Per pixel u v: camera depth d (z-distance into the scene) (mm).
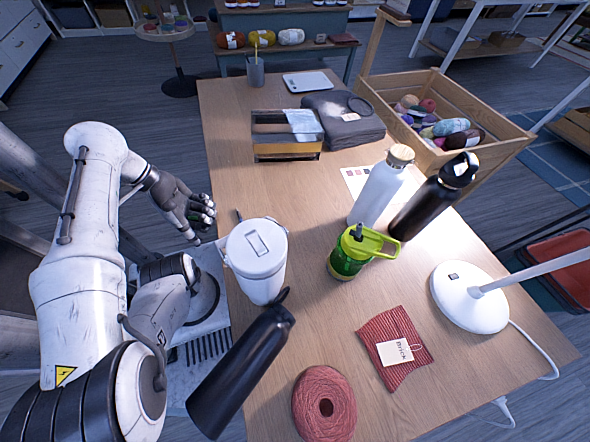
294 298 507
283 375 426
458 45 2604
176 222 522
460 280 525
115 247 285
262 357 379
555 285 965
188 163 1799
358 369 436
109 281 241
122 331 237
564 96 2770
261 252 301
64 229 242
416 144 942
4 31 2243
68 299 210
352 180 725
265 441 373
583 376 1091
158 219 1487
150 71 2643
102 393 177
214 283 717
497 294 513
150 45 3063
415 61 3171
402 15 881
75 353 196
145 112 2169
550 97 2738
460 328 488
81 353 197
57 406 174
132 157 436
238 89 1025
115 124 2041
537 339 482
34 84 2363
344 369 435
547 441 950
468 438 944
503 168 1943
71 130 373
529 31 4221
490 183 1829
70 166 1721
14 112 2073
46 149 1815
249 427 382
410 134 961
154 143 1917
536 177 1896
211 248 788
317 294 515
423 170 929
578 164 2015
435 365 446
